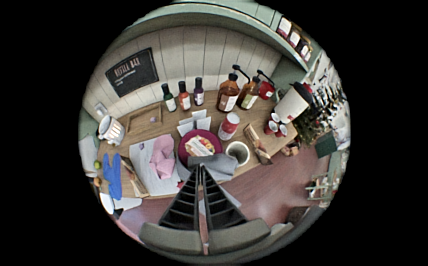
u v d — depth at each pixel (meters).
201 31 0.159
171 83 0.334
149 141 0.283
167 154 0.264
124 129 0.274
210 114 0.383
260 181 1.022
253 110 0.440
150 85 0.289
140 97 0.304
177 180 0.239
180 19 0.054
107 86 0.127
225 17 0.052
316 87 0.893
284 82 0.386
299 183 0.987
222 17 0.053
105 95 0.145
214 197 0.052
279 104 0.384
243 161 0.226
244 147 0.237
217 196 0.053
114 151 0.216
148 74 0.230
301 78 0.255
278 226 0.128
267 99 0.512
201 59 0.280
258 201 0.865
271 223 0.620
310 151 1.429
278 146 0.353
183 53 0.242
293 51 0.106
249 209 0.802
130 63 0.139
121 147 0.238
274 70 0.413
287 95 0.313
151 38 0.109
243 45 0.244
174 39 0.157
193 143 0.197
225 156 0.187
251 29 0.089
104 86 0.112
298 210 0.515
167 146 0.277
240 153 0.268
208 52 0.257
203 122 0.241
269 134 0.367
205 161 0.172
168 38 0.143
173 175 0.244
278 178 1.052
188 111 0.376
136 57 0.136
